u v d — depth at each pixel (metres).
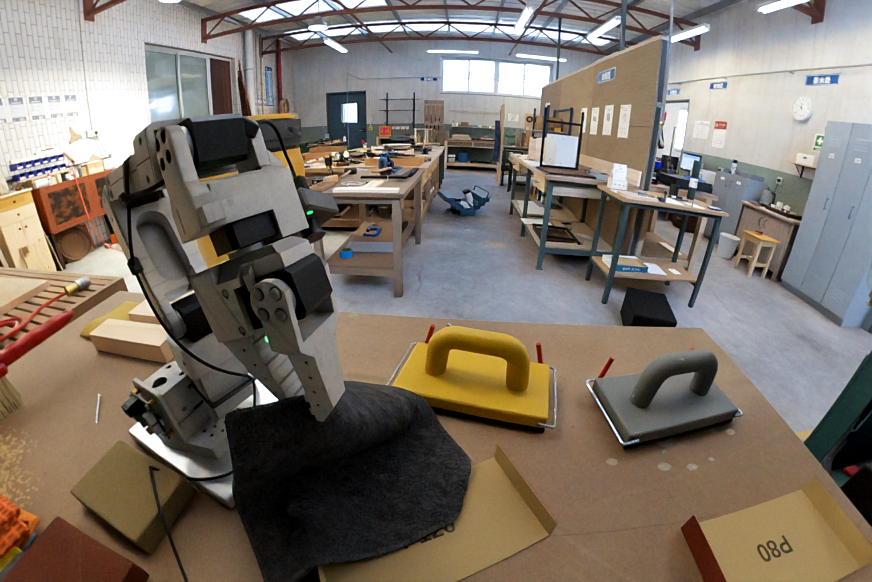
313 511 0.205
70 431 0.240
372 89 8.284
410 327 0.475
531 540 0.209
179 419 0.228
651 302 1.920
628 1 4.010
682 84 4.720
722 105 3.800
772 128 2.923
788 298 2.403
